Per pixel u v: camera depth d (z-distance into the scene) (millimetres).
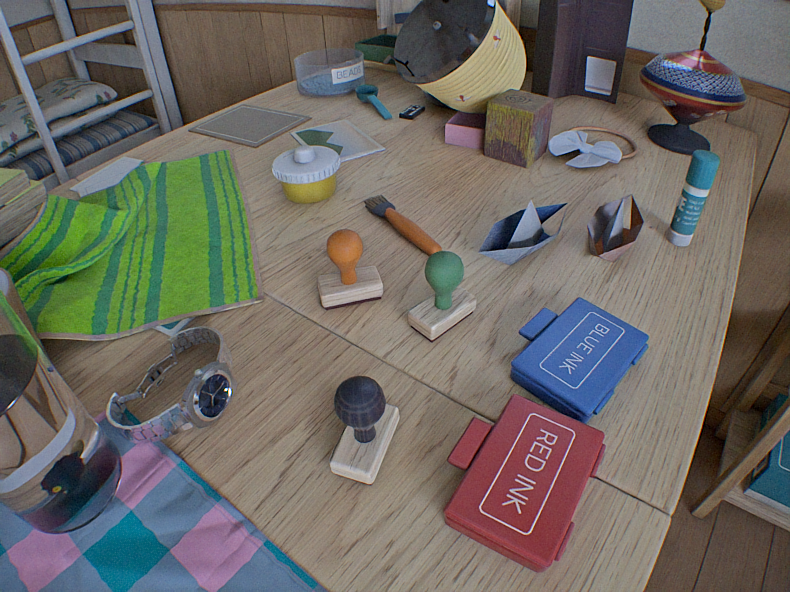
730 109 556
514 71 594
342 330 395
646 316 395
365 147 651
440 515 276
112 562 250
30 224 431
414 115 730
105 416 330
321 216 526
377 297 419
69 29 2025
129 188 561
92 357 377
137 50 1705
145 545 259
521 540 243
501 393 342
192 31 1513
